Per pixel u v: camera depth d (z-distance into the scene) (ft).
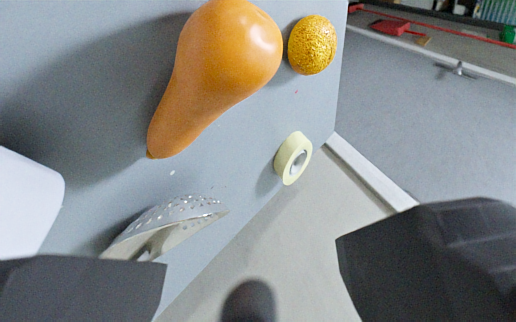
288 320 0.823
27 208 0.226
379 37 3.876
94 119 0.347
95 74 0.336
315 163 1.464
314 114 0.902
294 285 0.912
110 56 0.345
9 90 0.275
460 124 1.871
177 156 0.472
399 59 3.098
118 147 0.382
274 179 0.780
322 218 1.153
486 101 2.199
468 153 1.585
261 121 0.657
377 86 2.406
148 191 0.440
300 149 0.756
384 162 1.493
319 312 0.844
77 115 0.331
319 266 0.971
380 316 0.199
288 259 0.991
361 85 2.416
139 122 0.399
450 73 2.744
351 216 1.166
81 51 0.318
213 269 0.952
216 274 0.937
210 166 0.546
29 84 0.287
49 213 0.241
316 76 0.847
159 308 0.523
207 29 0.296
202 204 0.407
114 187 0.391
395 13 5.899
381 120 1.889
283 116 0.738
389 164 1.479
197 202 0.407
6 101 0.275
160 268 0.249
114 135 0.373
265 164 0.720
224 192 0.604
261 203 0.751
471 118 1.948
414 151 1.588
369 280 0.218
